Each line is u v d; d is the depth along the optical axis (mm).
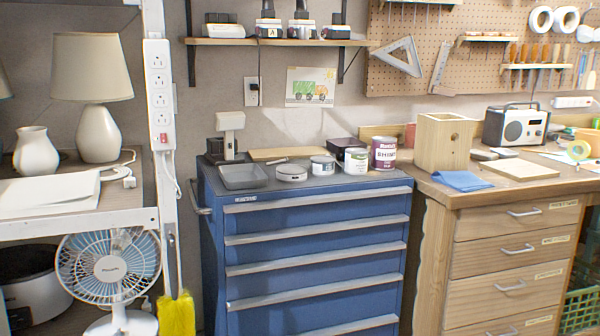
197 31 1587
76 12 1448
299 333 1498
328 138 1883
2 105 1455
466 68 1957
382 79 1836
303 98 1792
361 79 1855
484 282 1536
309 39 1577
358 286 1488
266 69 1709
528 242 1551
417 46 1845
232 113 1488
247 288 1377
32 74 1458
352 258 1478
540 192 1456
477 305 1558
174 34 1565
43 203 1025
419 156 1615
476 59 1961
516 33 1991
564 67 2068
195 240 1817
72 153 1450
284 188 1333
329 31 1587
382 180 1435
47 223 963
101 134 1320
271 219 1335
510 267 1558
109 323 1302
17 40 1417
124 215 1014
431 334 1551
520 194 1429
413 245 1667
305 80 1773
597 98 2337
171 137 964
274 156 1622
